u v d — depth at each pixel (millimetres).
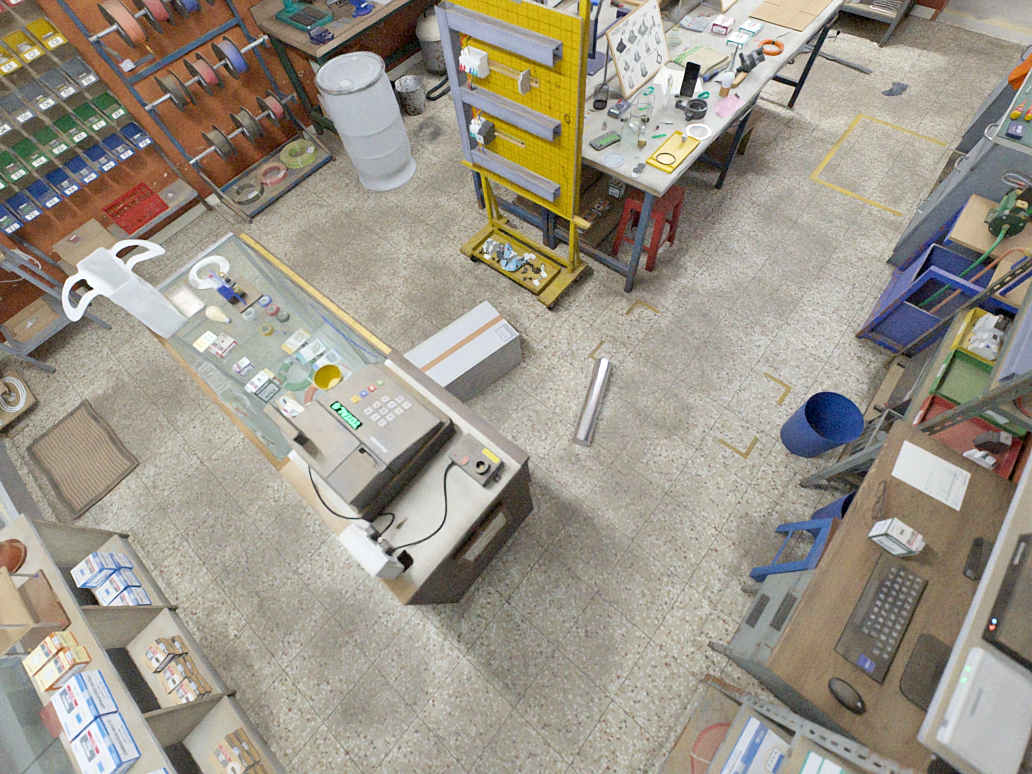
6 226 2476
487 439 1456
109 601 2039
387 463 1246
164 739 1718
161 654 1890
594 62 2501
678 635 1952
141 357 2873
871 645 1252
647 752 1780
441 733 1864
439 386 1557
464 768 1805
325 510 1394
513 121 1933
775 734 1334
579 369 2574
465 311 2822
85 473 2528
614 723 1831
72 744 1405
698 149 2127
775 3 2634
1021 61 2768
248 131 3068
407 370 1596
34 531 1834
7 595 1574
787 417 2348
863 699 1208
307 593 2153
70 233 2860
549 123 1837
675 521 2164
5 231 2483
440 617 2061
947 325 2073
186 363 1690
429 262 3028
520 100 1898
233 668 2033
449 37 1819
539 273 2712
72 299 2845
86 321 3052
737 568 2050
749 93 2285
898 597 1295
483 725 1865
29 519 1868
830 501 2145
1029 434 1695
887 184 3014
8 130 2276
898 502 1425
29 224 2704
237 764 1726
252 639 2081
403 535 1341
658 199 2505
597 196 2908
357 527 1203
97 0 2402
